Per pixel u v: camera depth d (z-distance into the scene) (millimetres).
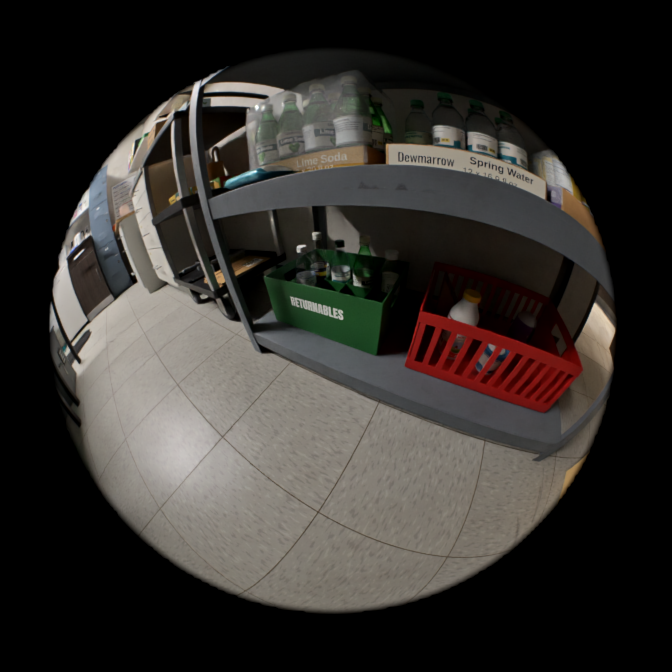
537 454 273
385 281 543
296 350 517
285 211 799
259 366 608
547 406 261
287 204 255
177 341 734
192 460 363
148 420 433
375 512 287
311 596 122
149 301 1132
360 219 663
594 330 532
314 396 515
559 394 229
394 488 321
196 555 156
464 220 480
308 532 260
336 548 231
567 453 207
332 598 118
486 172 174
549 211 92
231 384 555
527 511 160
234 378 573
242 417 469
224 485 327
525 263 429
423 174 151
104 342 781
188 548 166
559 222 89
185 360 642
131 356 669
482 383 345
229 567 160
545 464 236
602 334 473
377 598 106
